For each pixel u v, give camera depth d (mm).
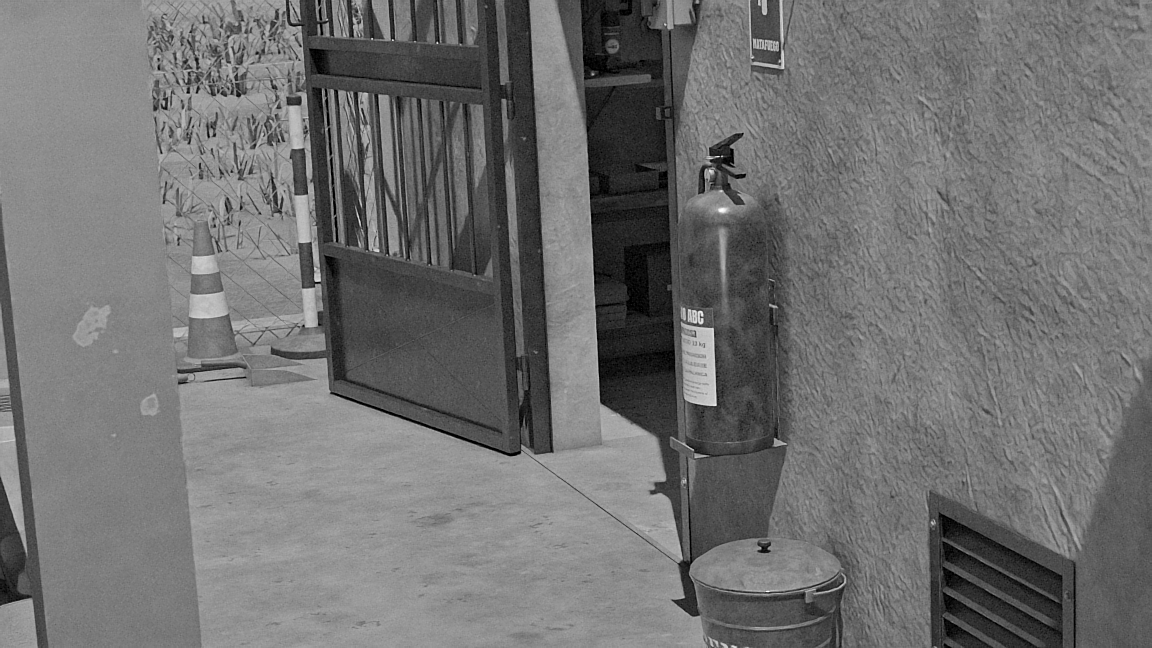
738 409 4231
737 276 4177
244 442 6238
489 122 5734
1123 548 3209
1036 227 3334
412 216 6898
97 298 1084
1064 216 3255
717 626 4018
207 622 4702
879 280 3858
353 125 7466
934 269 3660
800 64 4061
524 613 4654
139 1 1064
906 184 3719
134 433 1103
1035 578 3487
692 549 4894
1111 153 3117
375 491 5659
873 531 4001
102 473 1101
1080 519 3313
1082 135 3183
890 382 3864
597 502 5455
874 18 3758
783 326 4276
